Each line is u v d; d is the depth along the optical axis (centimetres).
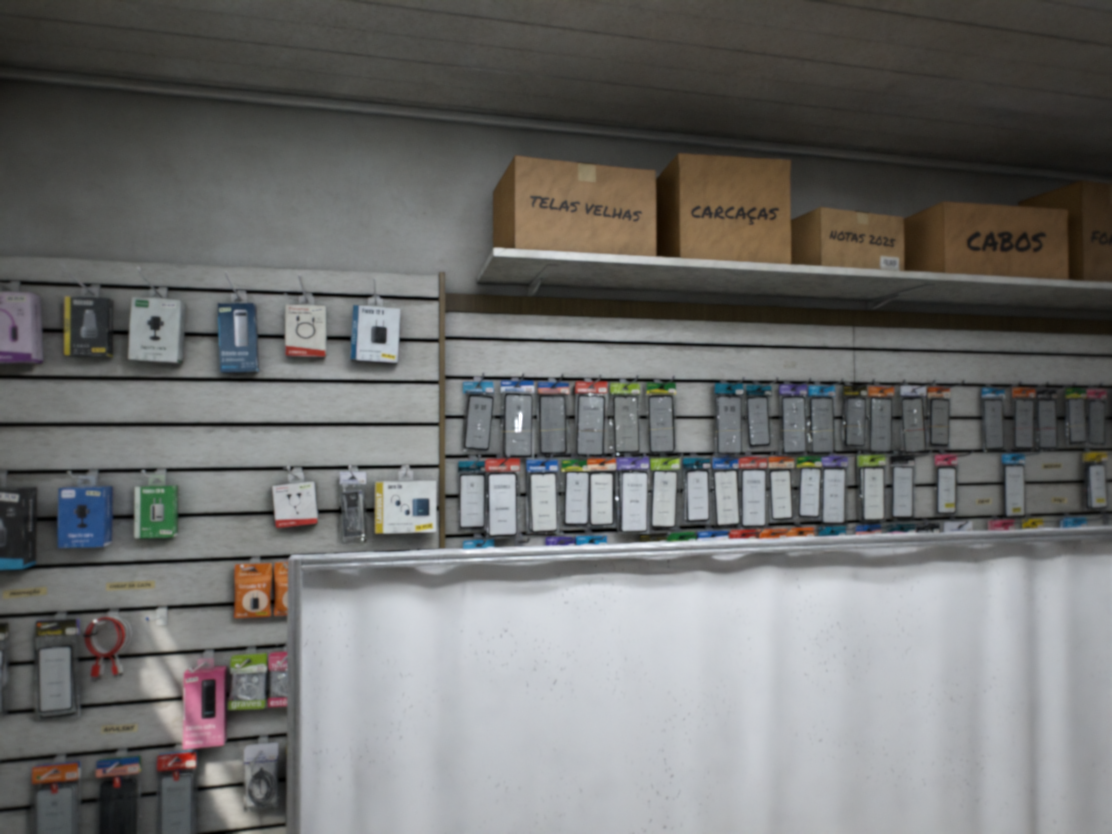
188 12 142.1
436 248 186.0
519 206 161.8
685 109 185.3
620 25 147.2
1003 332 223.9
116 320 161.2
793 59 160.8
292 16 143.6
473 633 123.0
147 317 157.9
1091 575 148.7
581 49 156.3
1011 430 223.7
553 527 187.7
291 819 113.6
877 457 207.0
